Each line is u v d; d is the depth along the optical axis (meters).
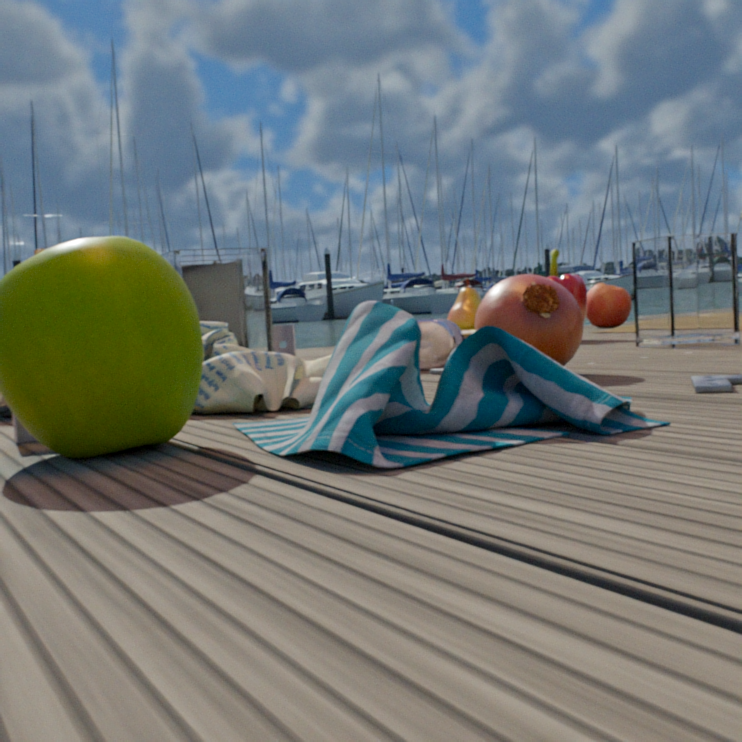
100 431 0.363
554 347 0.619
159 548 0.223
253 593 0.182
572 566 0.194
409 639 0.152
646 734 0.115
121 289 0.361
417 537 0.219
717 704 0.122
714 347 0.865
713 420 0.388
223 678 0.140
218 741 0.120
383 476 0.302
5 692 0.140
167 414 0.378
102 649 0.156
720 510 0.229
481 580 0.182
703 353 0.794
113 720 0.128
